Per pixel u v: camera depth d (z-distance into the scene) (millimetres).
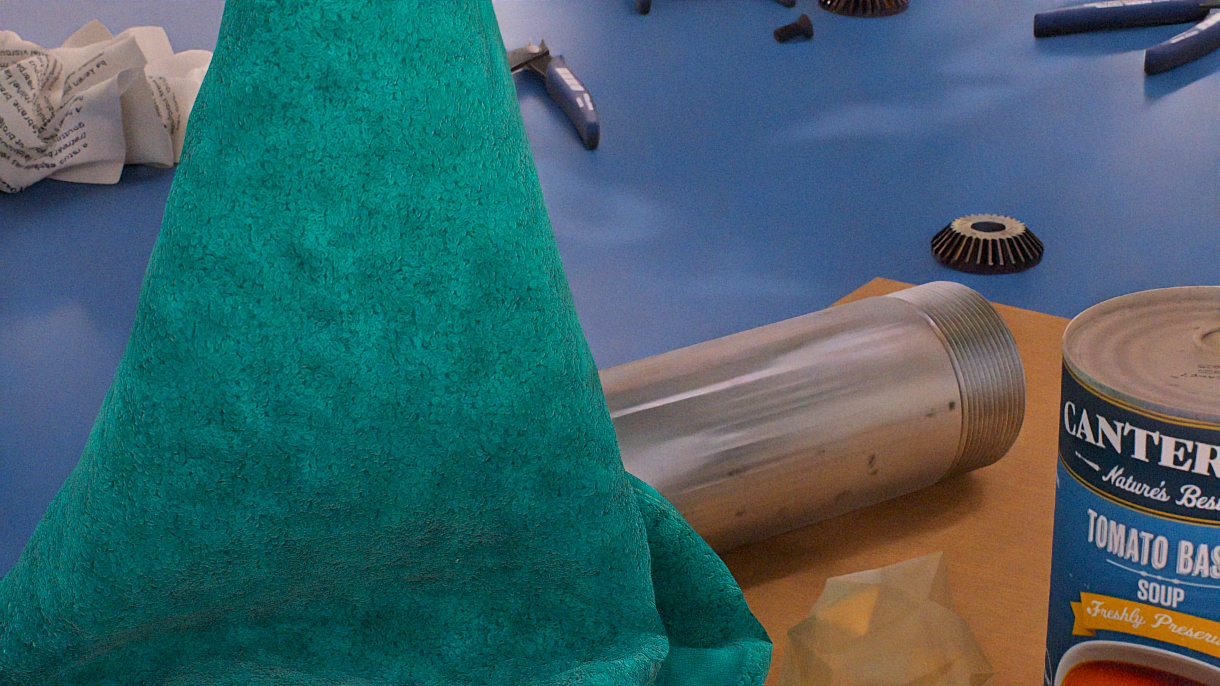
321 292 803
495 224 819
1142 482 812
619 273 1215
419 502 838
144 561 838
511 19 1514
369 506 836
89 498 835
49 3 1539
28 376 1122
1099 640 836
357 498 834
